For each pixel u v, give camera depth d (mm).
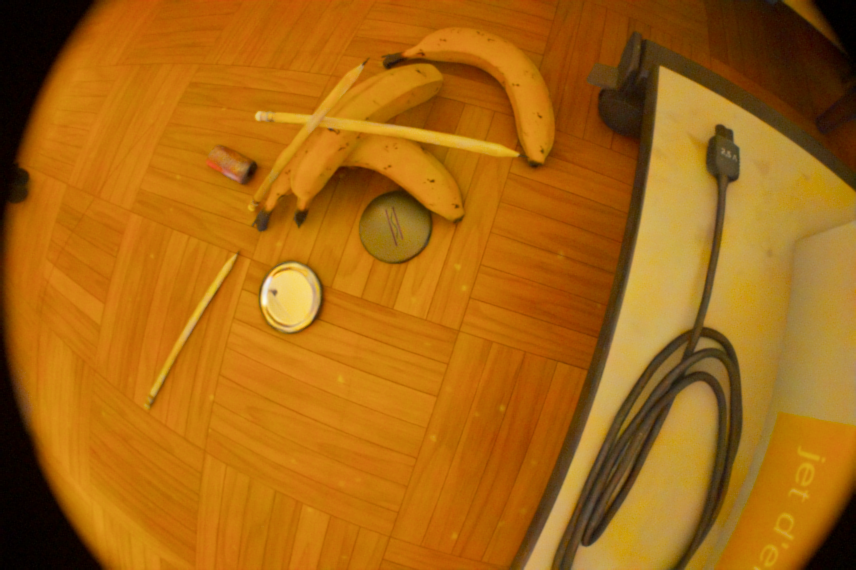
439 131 325
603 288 305
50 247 325
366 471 291
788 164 198
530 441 292
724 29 341
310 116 238
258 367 303
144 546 277
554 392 296
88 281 317
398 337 304
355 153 280
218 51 347
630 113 280
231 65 343
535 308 305
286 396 299
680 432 180
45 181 339
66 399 299
